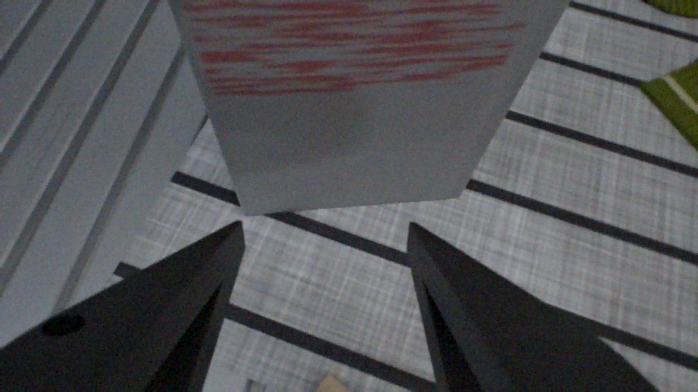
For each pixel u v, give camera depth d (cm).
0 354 7.2
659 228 30.0
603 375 6.9
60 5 36.3
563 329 8.1
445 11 16.1
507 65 19.2
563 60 35.9
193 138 31.6
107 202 29.8
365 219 29.3
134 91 33.1
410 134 22.8
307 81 18.5
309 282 27.4
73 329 7.8
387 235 28.9
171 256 10.6
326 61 17.6
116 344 7.5
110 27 35.6
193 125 32.0
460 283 9.6
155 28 35.7
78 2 36.6
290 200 27.8
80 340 7.6
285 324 26.3
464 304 8.9
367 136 22.5
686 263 29.0
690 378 26.0
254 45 16.5
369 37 16.7
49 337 7.6
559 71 35.4
